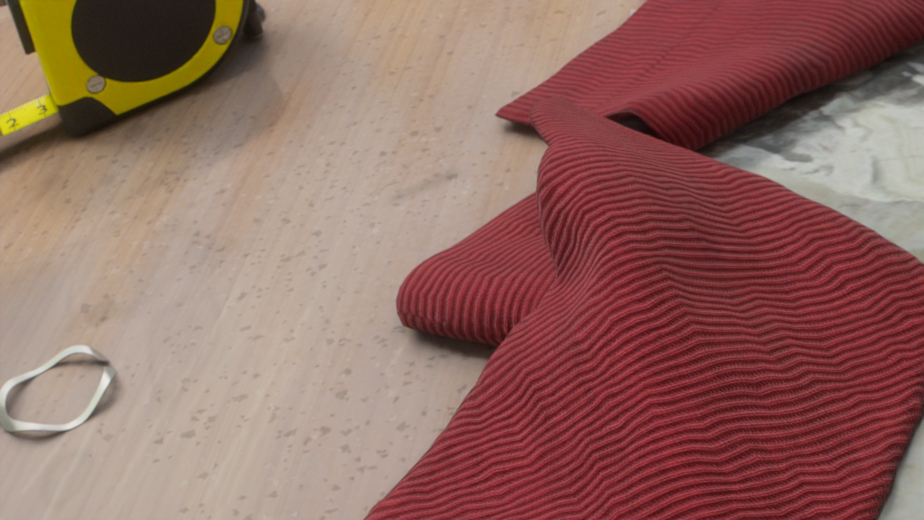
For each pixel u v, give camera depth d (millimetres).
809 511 301
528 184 408
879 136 400
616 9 473
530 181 409
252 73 482
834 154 396
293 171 433
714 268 333
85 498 347
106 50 458
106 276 411
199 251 412
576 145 346
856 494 305
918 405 322
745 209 351
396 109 449
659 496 301
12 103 502
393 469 337
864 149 396
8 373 387
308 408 356
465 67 460
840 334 332
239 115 463
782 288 338
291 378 365
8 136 484
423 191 414
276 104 464
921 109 406
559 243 338
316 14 505
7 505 350
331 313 381
